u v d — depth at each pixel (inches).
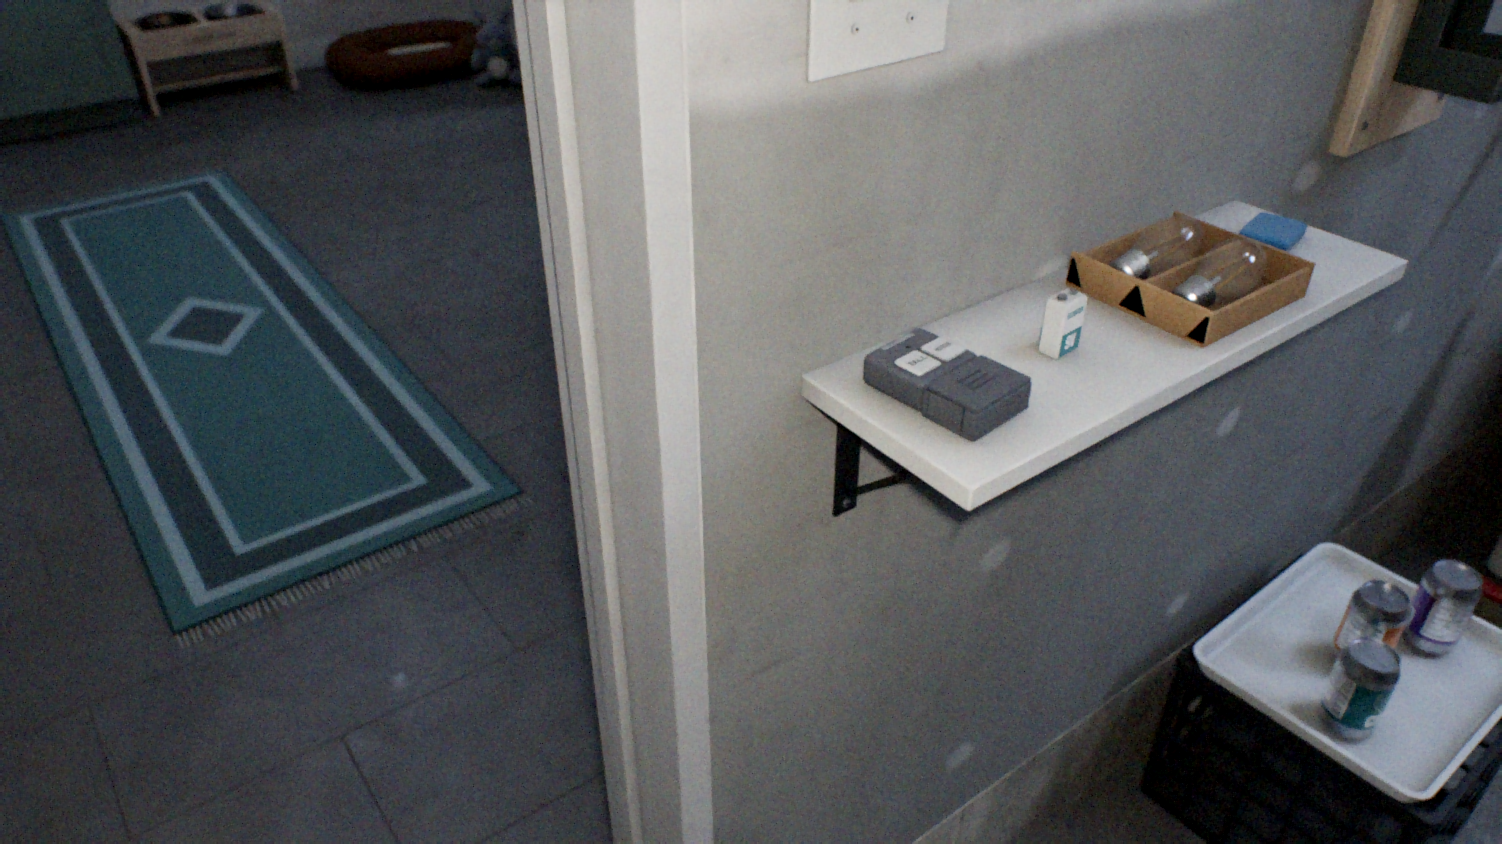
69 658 70.81
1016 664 48.62
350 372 99.93
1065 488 43.71
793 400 31.08
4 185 138.31
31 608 74.67
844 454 33.39
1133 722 61.67
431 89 171.19
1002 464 27.09
